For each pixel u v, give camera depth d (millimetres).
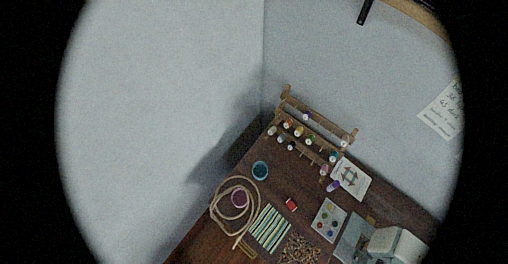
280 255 632
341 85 629
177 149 640
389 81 500
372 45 471
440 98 417
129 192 534
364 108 622
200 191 1001
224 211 705
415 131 533
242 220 690
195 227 1206
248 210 708
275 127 825
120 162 453
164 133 546
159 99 467
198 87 571
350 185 750
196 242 1287
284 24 623
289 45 669
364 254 625
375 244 513
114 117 381
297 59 687
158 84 442
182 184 795
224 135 896
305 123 916
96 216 453
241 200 722
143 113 445
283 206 716
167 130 551
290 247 645
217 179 1127
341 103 680
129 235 635
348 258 623
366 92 577
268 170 786
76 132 316
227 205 716
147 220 695
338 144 847
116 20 290
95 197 426
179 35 420
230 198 729
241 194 734
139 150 492
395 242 447
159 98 466
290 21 599
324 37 556
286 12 586
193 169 810
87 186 390
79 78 280
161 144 558
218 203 719
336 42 539
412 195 709
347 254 630
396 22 394
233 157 1164
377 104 576
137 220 636
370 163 777
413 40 390
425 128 501
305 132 750
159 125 513
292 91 825
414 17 245
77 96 290
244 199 724
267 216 698
